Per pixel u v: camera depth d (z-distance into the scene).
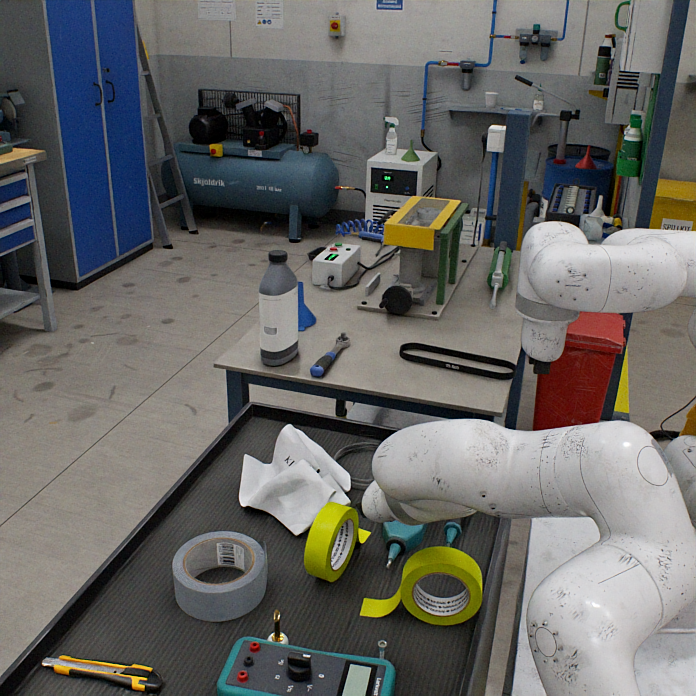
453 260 2.149
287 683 0.759
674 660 1.024
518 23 4.718
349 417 2.664
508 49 4.798
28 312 4.052
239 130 5.589
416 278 2.054
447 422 0.719
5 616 2.092
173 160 5.196
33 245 3.642
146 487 2.661
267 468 1.145
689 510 0.934
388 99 5.162
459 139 5.124
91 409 3.140
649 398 3.325
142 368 3.487
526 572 1.182
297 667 0.760
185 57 5.487
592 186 3.962
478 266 2.362
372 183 4.824
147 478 2.710
